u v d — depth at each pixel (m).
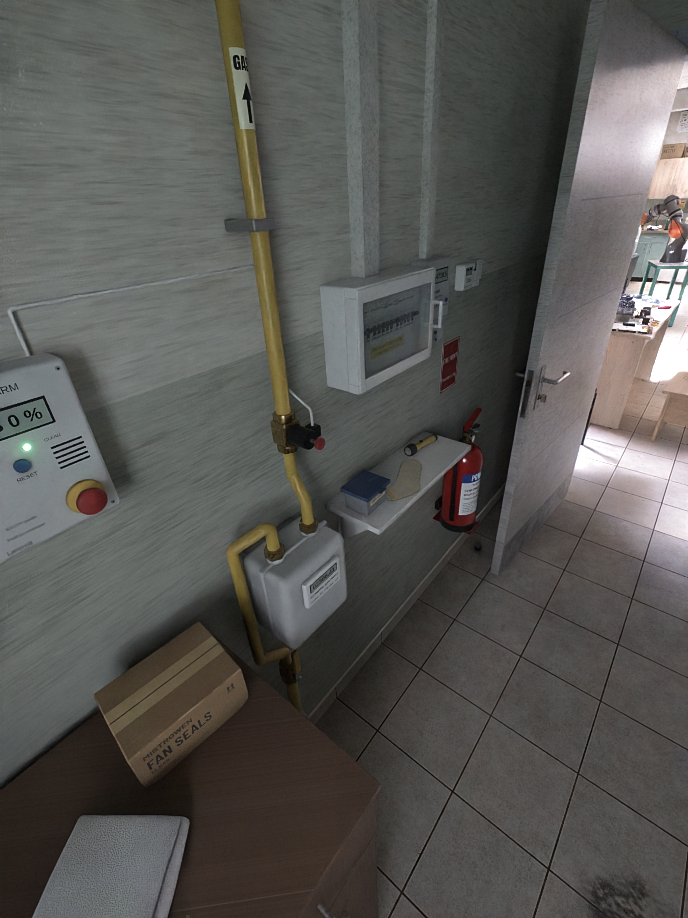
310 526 0.996
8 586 0.634
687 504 2.549
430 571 2.086
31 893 0.586
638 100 1.423
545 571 2.154
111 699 0.712
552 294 1.446
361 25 0.777
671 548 2.249
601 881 1.184
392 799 1.368
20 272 0.537
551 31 1.421
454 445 1.458
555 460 2.188
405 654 1.799
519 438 1.740
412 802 1.359
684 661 1.716
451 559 2.255
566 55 1.562
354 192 0.917
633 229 1.845
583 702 1.598
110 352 0.647
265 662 1.086
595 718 1.549
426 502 1.789
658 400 3.787
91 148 0.555
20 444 0.545
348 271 1.002
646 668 1.698
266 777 0.691
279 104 0.742
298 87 0.760
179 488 0.816
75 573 0.707
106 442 0.683
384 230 1.059
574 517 2.496
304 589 0.927
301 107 0.777
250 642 1.031
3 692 0.674
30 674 0.699
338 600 1.084
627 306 3.285
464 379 1.716
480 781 1.399
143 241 0.637
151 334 0.688
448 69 1.067
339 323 0.950
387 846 1.269
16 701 0.694
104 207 0.586
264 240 0.711
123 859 0.574
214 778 0.694
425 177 1.104
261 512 1.016
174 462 0.791
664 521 2.431
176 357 0.733
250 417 0.901
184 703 0.701
